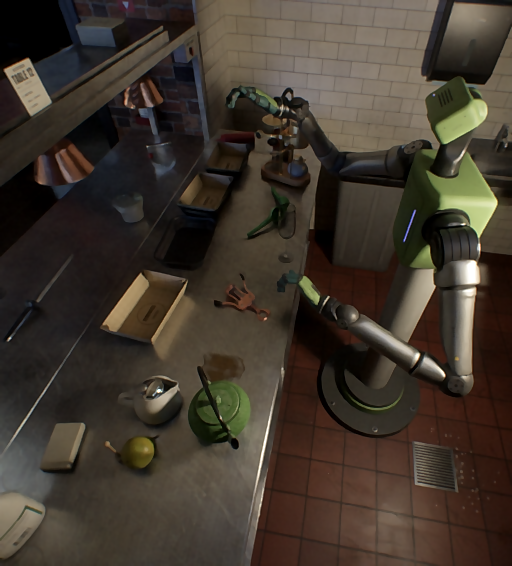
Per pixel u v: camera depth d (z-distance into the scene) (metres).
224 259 1.282
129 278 1.206
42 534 0.730
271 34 1.861
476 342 2.222
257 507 1.377
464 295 0.887
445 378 0.935
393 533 1.545
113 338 1.046
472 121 0.814
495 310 2.400
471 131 0.896
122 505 0.768
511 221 2.432
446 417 1.896
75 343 1.032
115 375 0.969
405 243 1.107
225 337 1.061
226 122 2.098
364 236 2.371
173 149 1.644
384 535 1.539
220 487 0.797
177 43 1.377
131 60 1.124
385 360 1.628
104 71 1.007
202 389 0.854
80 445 0.840
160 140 1.856
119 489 0.788
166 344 1.039
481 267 2.674
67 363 0.988
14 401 0.912
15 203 3.005
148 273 1.161
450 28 1.619
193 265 1.252
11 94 0.967
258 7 1.786
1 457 0.826
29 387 0.938
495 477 1.708
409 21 1.730
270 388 0.958
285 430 1.823
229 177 1.524
